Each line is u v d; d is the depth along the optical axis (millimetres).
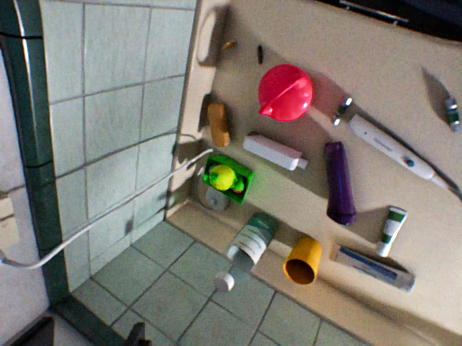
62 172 399
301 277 633
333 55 500
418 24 1072
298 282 623
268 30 535
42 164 362
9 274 406
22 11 266
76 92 361
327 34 492
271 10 519
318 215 635
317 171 596
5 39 270
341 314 630
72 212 451
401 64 457
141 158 546
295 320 606
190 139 656
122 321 521
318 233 652
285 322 597
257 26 541
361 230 601
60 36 310
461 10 914
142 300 564
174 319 548
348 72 500
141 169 563
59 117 356
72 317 501
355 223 601
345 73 502
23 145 332
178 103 571
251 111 614
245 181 641
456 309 569
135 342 192
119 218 573
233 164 664
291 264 651
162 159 613
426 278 573
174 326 537
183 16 471
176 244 696
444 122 459
